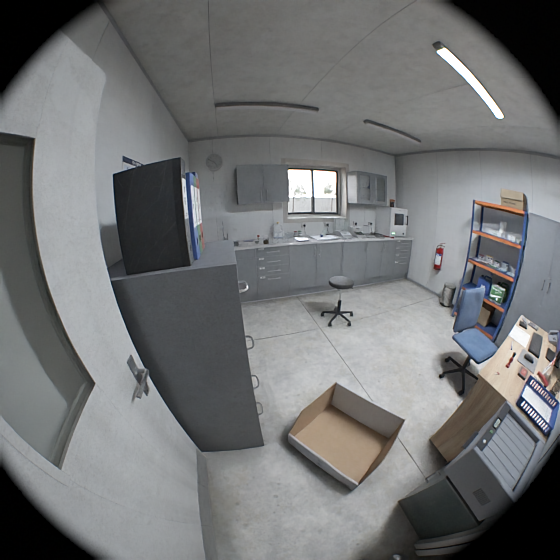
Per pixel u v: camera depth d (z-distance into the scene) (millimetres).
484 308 1749
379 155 3306
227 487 796
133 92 678
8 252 176
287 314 2852
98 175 596
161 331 662
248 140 2810
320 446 1083
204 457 955
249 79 1172
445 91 735
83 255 370
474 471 215
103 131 540
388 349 1967
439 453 727
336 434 1158
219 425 929
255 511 640
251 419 954
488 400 502
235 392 844
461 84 524
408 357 1784
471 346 1127
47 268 230
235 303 687
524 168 784
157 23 293
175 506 371
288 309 2982
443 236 2705
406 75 776
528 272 958
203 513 517
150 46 468
